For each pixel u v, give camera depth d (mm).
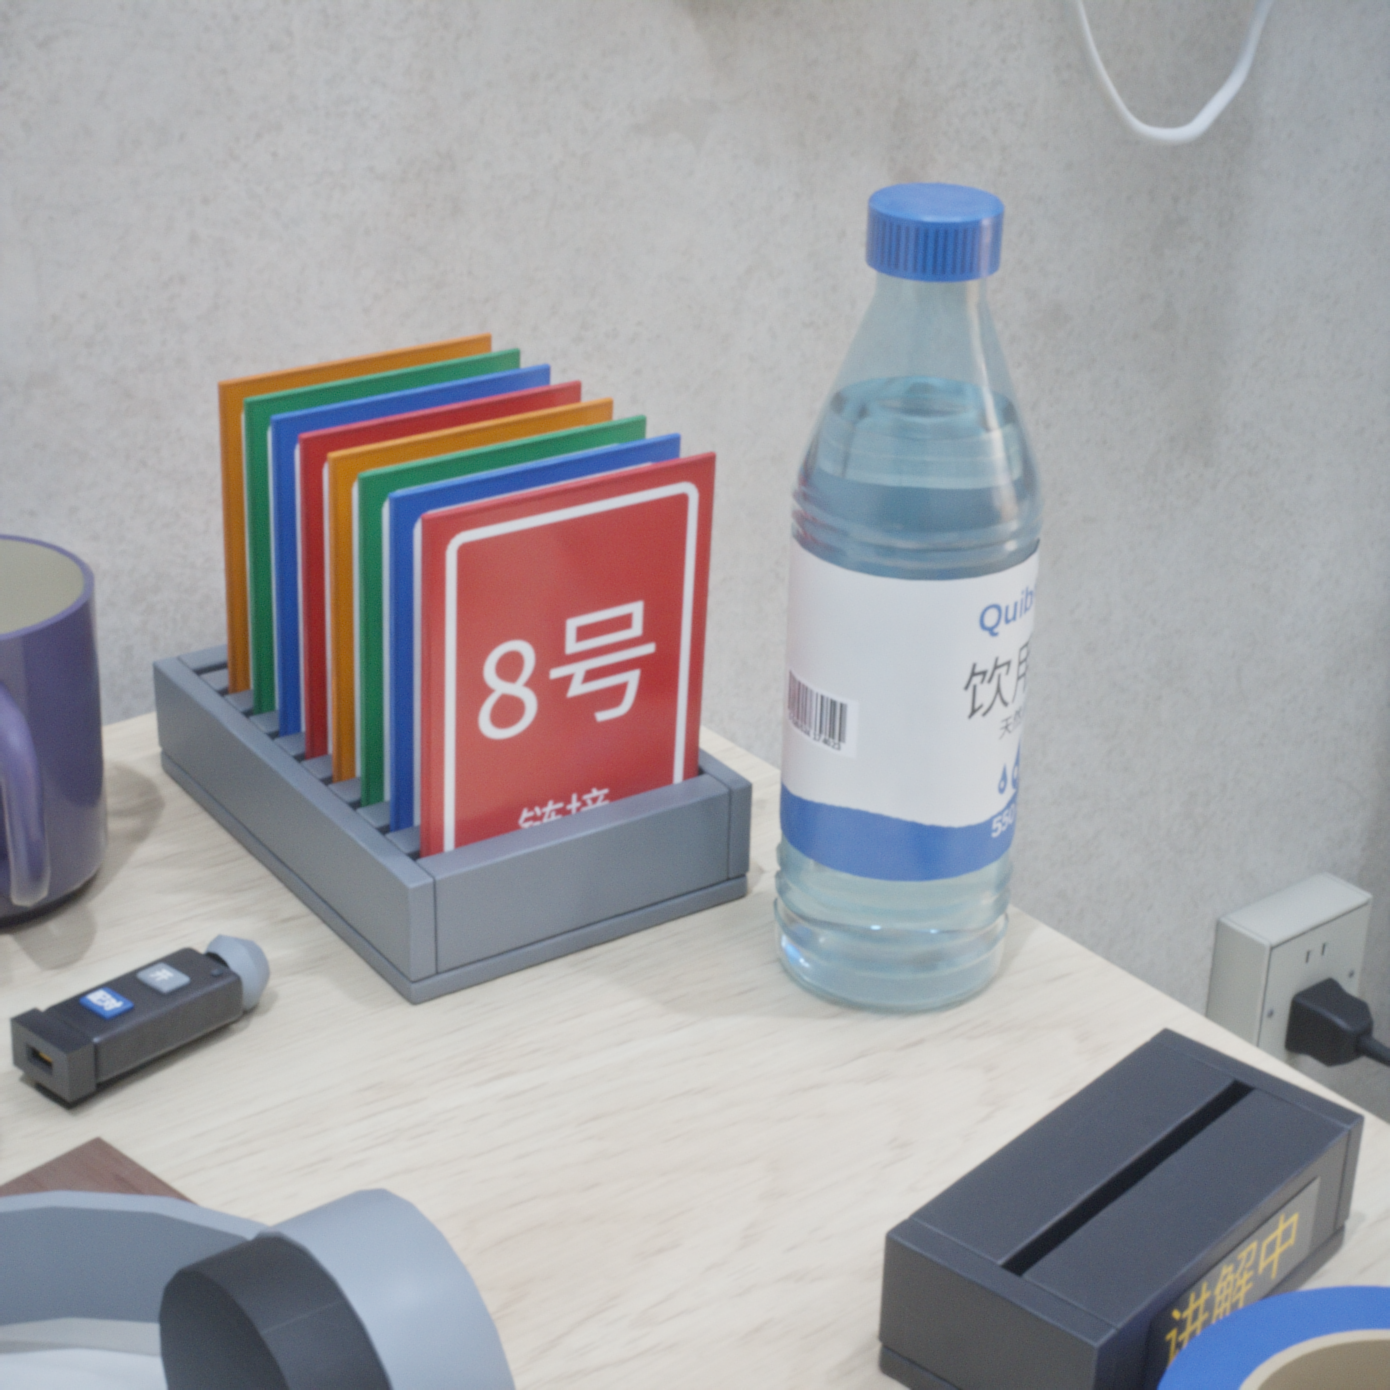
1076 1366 537
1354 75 1191
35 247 814
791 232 1010
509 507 673
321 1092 671
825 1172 646
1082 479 1172
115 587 876
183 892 760
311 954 732
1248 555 1271
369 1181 638
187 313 856
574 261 949
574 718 716
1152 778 1287
